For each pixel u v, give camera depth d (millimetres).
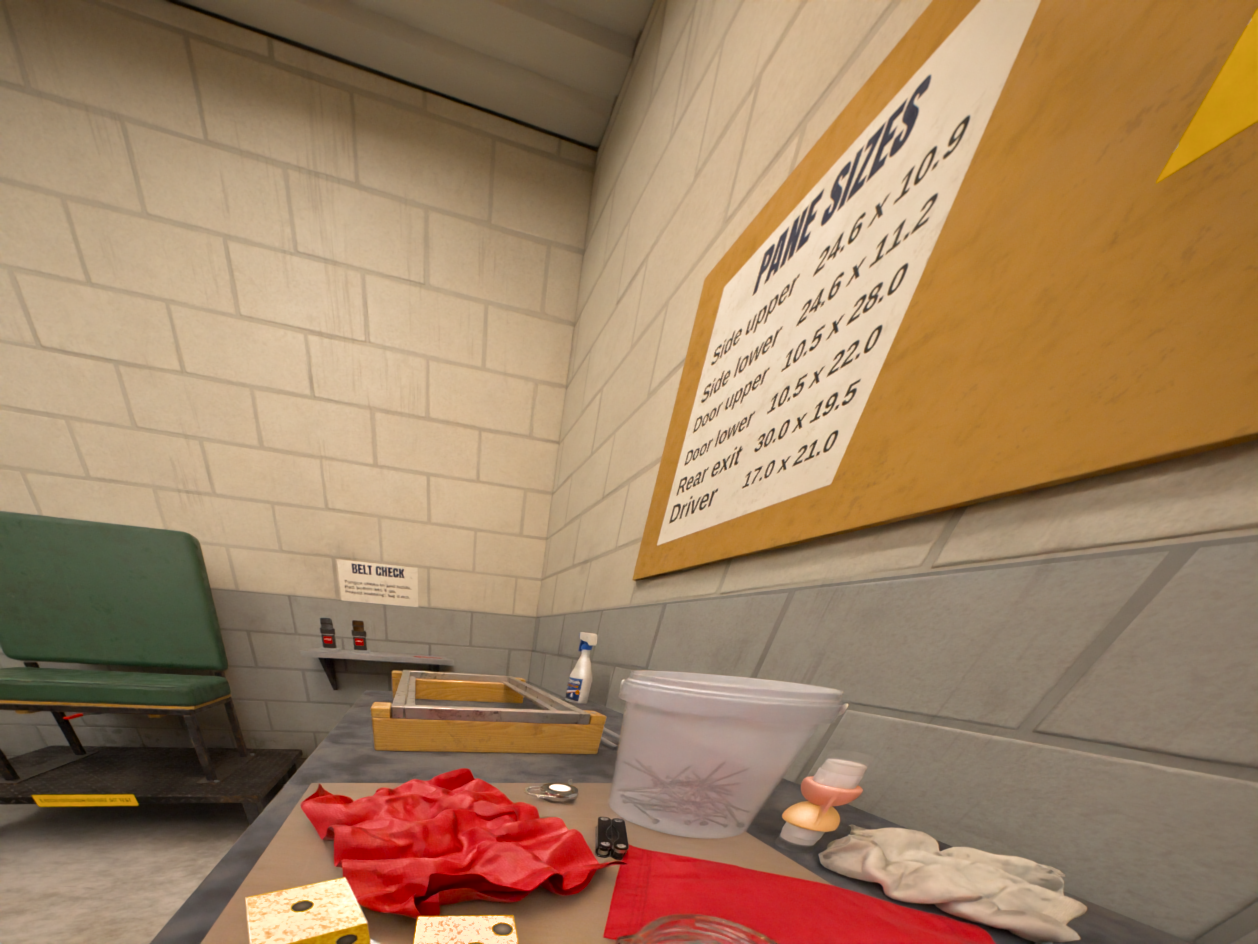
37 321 1321
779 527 674
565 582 1702
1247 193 292
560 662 1786
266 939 197
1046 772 407
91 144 1166
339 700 2184
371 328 1456
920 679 508
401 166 1277
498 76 1167
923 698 506
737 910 316
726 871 372
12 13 1046
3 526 1419
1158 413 329
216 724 2141
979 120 427
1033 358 395
